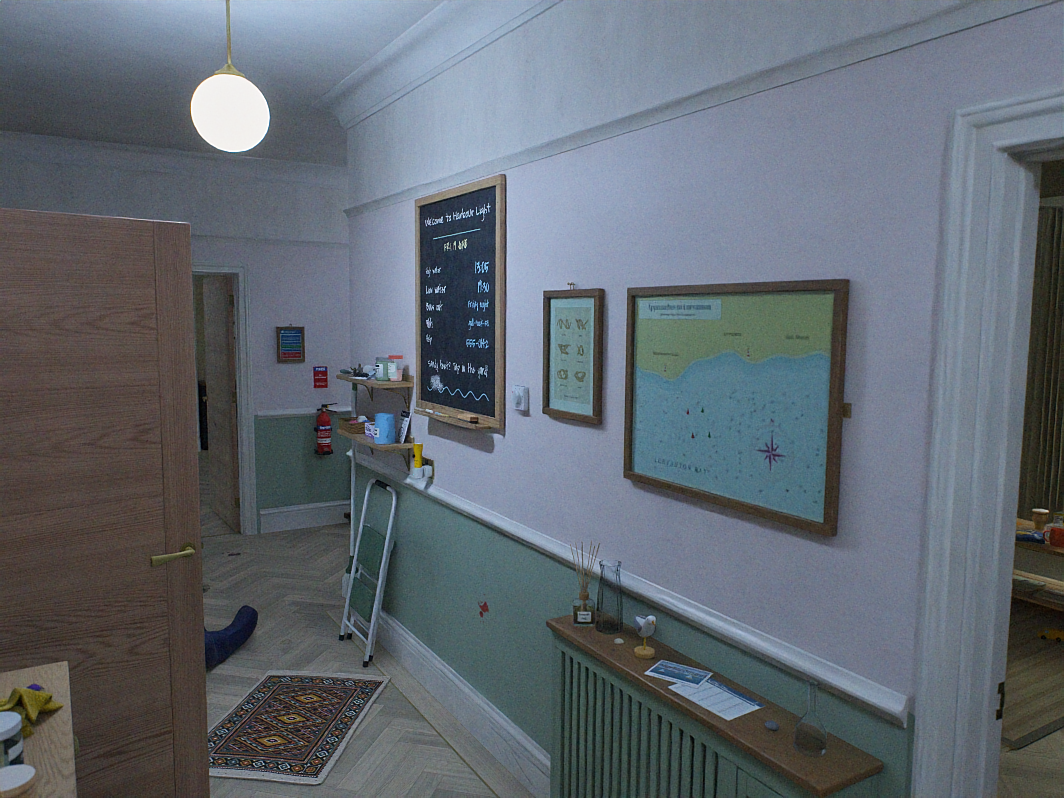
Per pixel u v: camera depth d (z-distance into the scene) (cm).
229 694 368.4
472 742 328.9
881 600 167.3
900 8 157.6
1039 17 136.0
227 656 404.3
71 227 234.9
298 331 639.3
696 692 197.8
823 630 180.3
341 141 539.5
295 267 634.5
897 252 160.5
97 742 251.1
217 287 649.8
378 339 413.4
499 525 304.5
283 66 376.5
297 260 634.9
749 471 195.9
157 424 255.6
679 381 216.1
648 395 227.6
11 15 314.4
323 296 648.2
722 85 196.0
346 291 657.7
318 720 344.2
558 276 266.4
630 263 233.5
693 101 206.4
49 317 232.9
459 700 344.3
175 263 255.4
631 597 240.4
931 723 156.3
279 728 337.2
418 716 349.7
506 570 306.7
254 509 632.6
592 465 254.6
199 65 376.1
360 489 448.5
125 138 536.0
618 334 239.9
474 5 290.0
